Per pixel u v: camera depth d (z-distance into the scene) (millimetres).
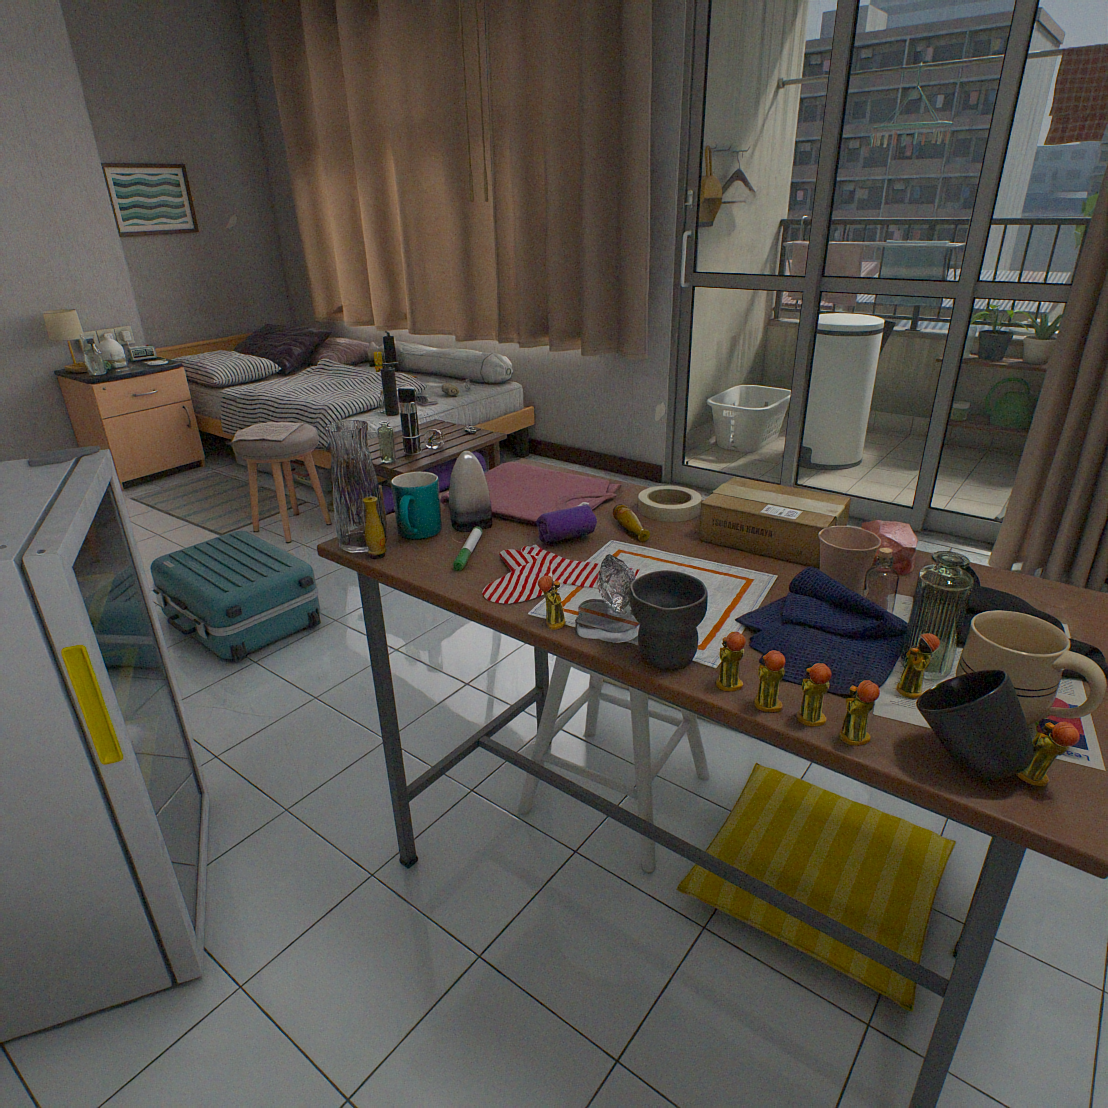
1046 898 1436
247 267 4573
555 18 2886
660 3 2786
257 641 2264
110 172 3862
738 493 1215
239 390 3662
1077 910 1410
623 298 3167
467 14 3193
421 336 4207
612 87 2923
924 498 2891
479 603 1051
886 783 730
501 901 1461
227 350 4563
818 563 1116
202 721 1995
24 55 3222
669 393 3357
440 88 3282
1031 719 761
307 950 1376
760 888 1261
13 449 3556
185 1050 1219
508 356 3861
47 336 3551
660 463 3514
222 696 2094
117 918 1208
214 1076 1182
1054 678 742
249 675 2184
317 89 3765
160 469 3732
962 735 686
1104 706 810
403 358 4017
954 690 751
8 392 3483
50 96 3330
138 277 4100
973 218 2477
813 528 1100
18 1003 1204
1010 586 1056
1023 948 1343
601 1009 1263
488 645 2297
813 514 1131
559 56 2947
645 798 1477
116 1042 1234
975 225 2481
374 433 3104
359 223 4059
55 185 3427
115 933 1218
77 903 1171
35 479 1218
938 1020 834
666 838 1363
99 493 1230
